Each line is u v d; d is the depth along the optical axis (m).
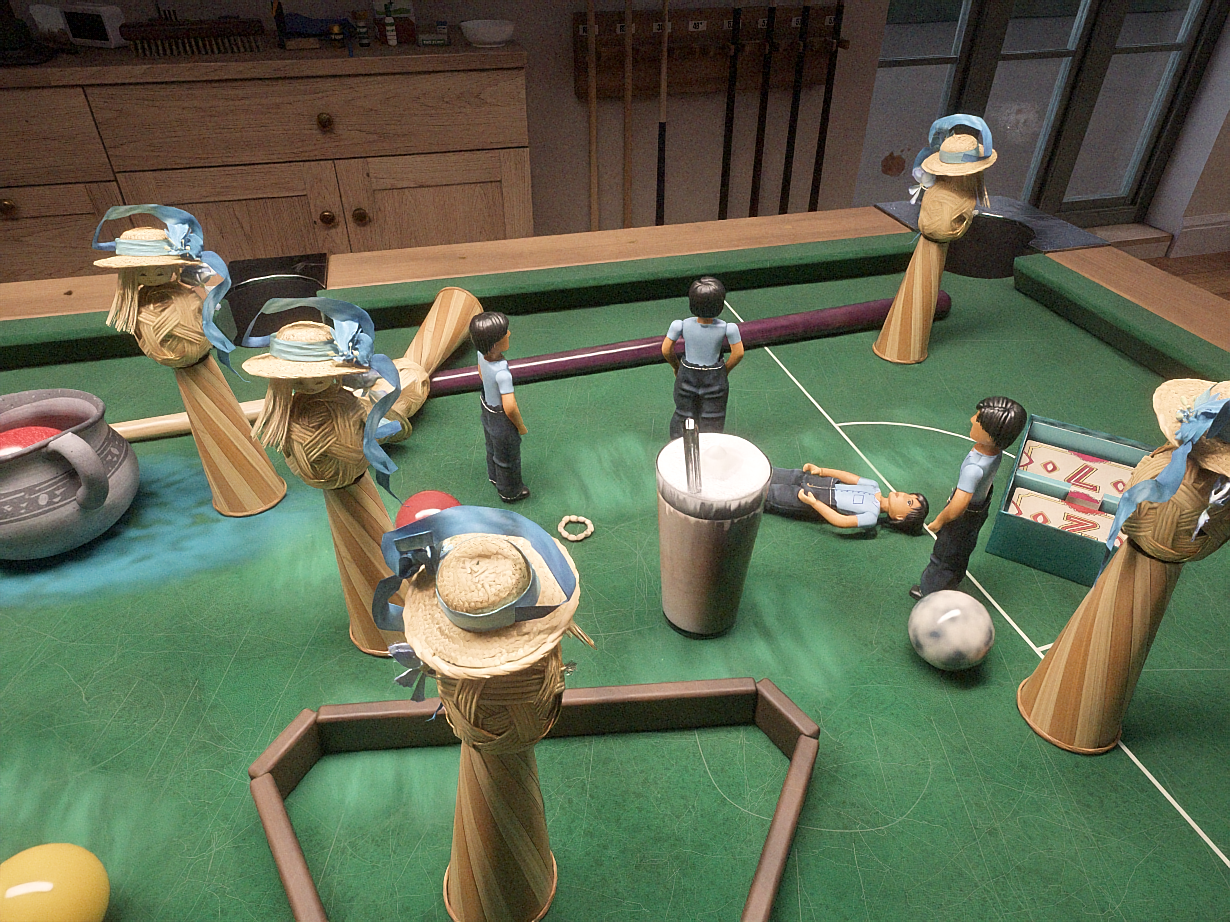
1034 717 0.443
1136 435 0.681
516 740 0.277
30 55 1.570
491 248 0.922
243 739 0.437
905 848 0.389
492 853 0.324
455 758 0.428
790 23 2.194
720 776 0.420
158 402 0.722
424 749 0.432
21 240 1.705
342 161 1.767
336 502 0.426
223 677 0.472
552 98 2.200
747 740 0.437
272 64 1.618
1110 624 0.398
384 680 0.470
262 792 0.380
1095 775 0.421
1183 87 2.868
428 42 1.760
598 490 0.618
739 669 0.477
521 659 0.246
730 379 0.757
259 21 1.669
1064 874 0.379
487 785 0.304
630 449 0.663
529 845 0.331
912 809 0.405
